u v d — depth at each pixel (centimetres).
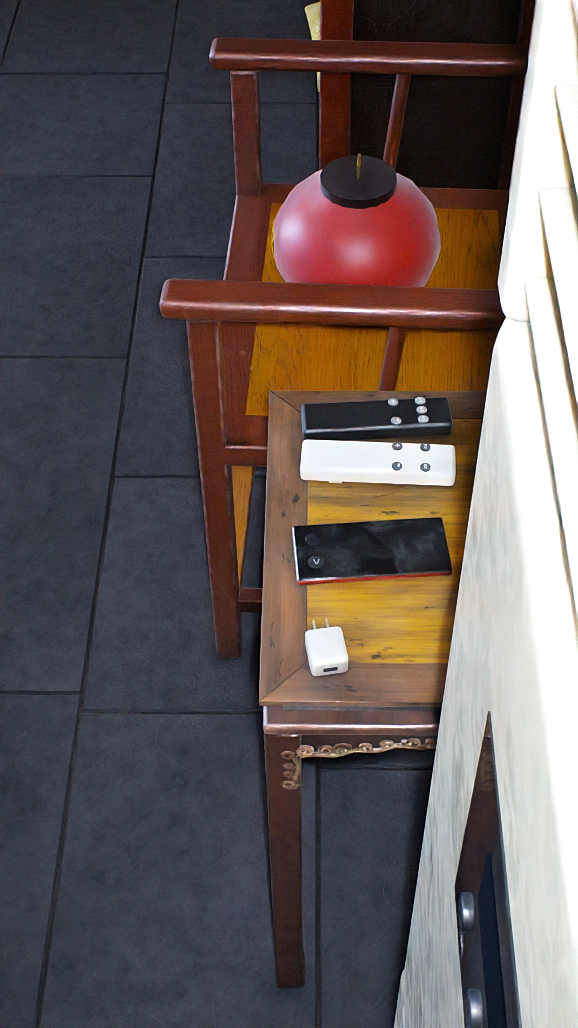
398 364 163.6
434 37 223.8
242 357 186.5
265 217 207.8
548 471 51.3
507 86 230.6
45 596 222.1
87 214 291.5
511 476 53.3
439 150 240.7
